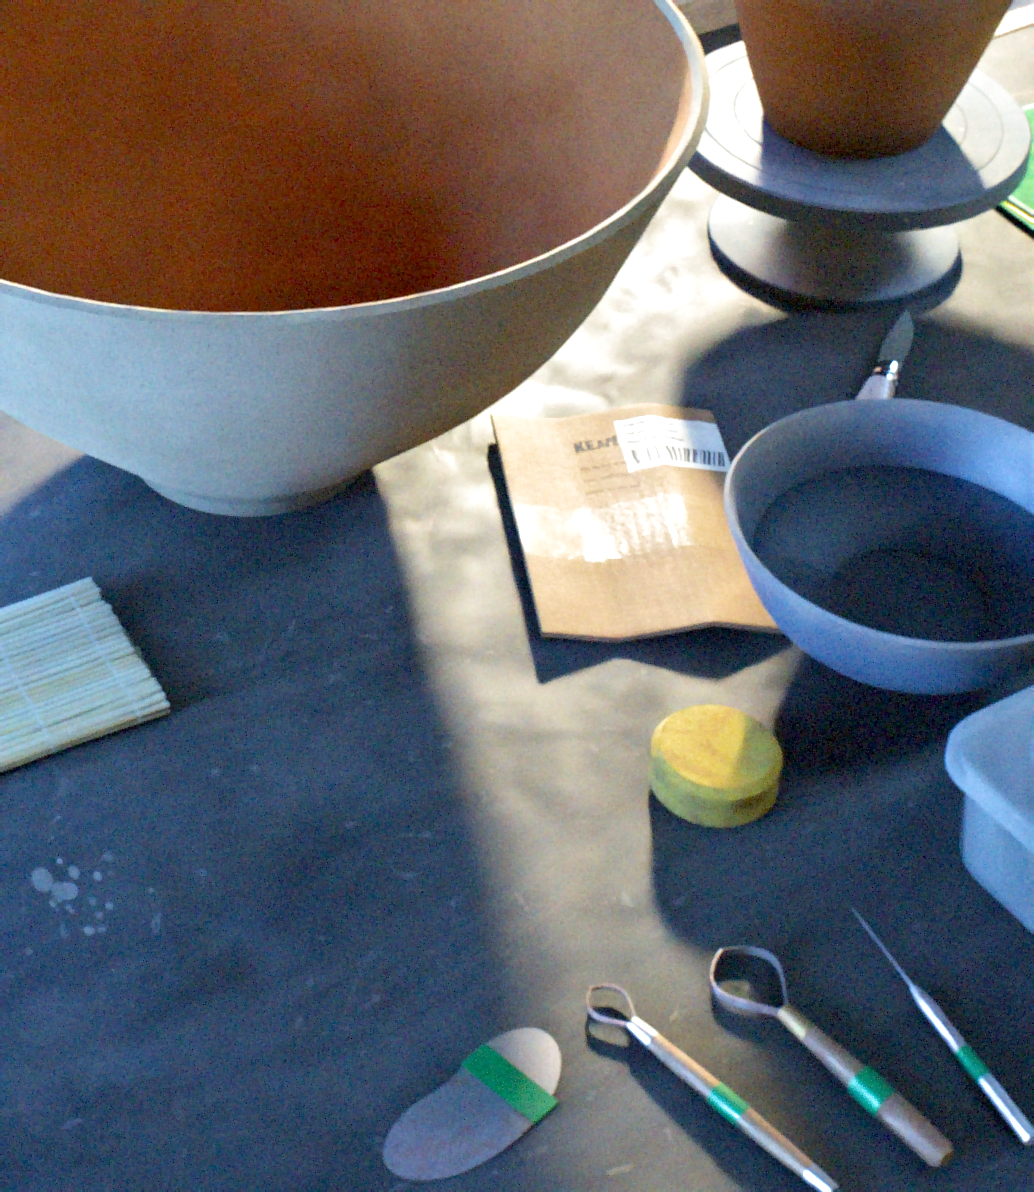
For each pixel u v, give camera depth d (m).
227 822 1.303
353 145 1.651
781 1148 1.119
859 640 1.298
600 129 1.515
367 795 1.318
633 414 1.577
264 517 1.515
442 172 1.618
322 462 1.340
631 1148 1.130
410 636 1.423
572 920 1.244
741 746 1.304
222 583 1.463
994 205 1.642
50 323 1.235
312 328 1.211
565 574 1.454
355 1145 1.133
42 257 1.589
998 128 1.696
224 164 1.659
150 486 1.541
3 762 1.331
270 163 1.659
